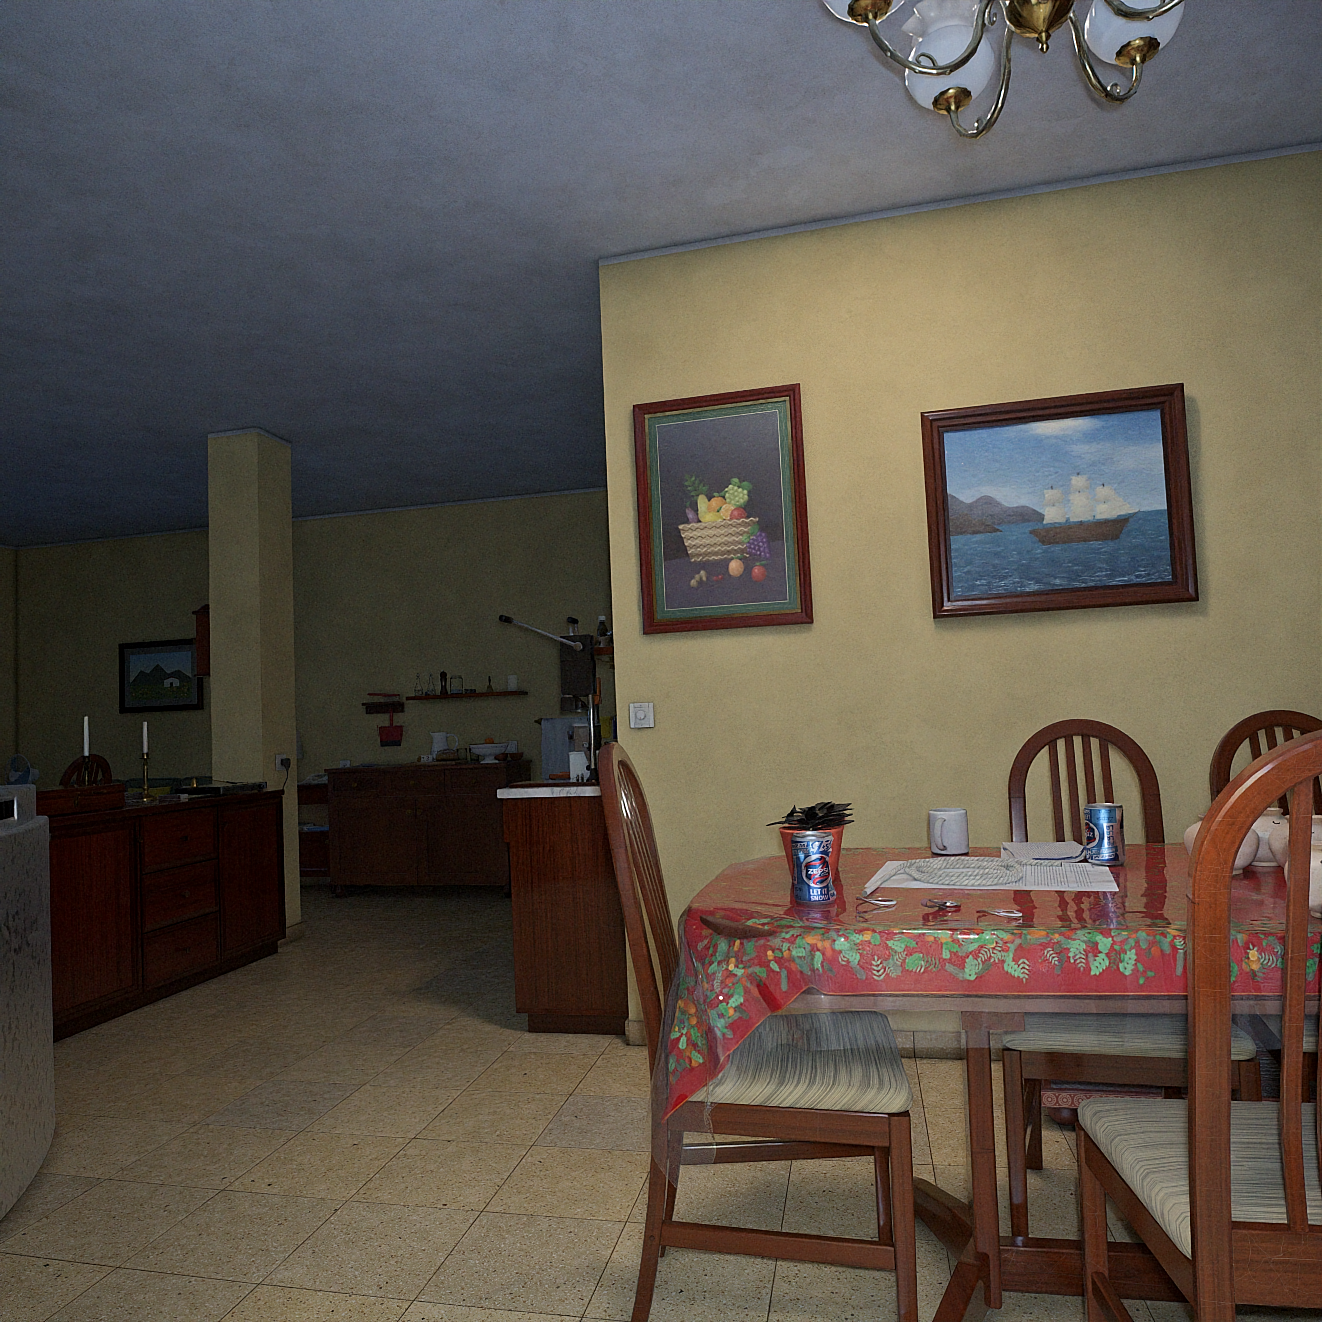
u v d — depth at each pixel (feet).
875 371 9.868
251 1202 6.978
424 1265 6.069
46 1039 7.772
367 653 22.086
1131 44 4.647
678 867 10.183
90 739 23.576
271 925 14.960
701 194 9.480
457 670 21.599
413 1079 9.428
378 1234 6.473
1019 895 5.031
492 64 7.444
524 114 8.092
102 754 23.481
